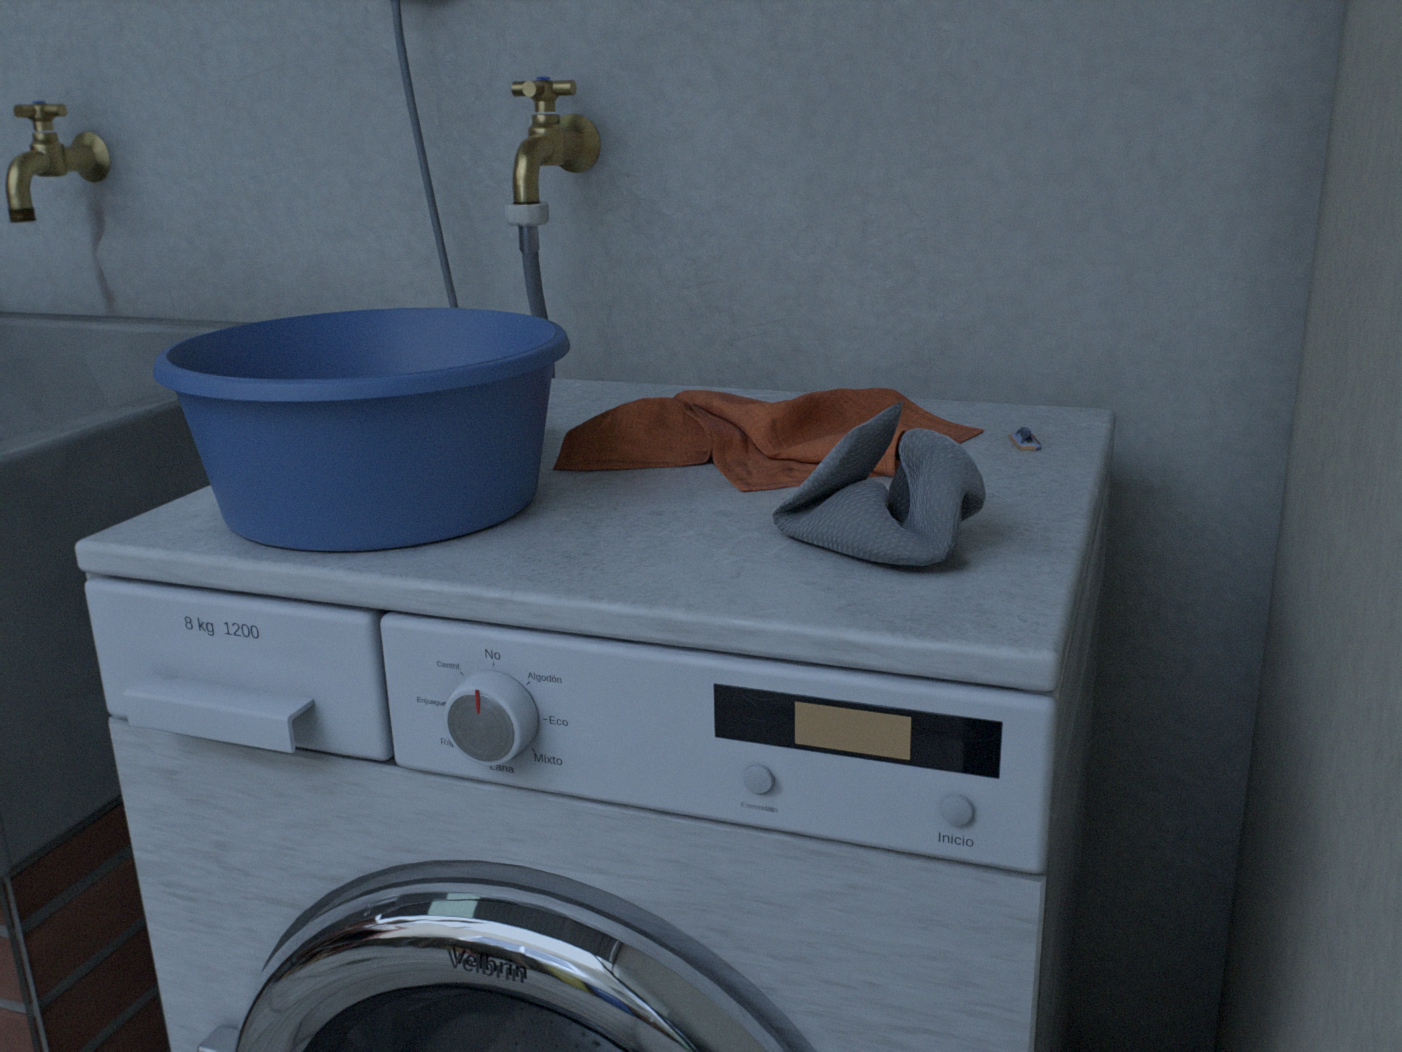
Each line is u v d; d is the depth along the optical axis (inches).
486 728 28.39
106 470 38.92
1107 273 43.74
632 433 37.80
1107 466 39.21
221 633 31.23
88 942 39.94
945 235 45.15
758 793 27.37
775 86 45.49
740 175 46.89
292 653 30.68
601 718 28.30
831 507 30.10
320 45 50.82
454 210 51.10
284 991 32.00
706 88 46.32
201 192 54.76
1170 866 49.63
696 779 27.96
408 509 30.44
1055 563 29.05
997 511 32.60
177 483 41.80
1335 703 28.06
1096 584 38.61
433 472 30.28
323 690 30.71
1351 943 23.63
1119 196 42.88
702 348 49.45
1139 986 51.65
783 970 28.96
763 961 29.07
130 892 41.46
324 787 31.88
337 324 37.17
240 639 31.09
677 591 27.97
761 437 37.25
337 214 52.91
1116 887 50.63
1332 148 38.58
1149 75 41.47
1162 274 43.17
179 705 31.02
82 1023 40.02
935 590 27.68
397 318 37.53
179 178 54.91
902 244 45.74
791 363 48.46
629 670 27.67
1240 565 45.29
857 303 46.93
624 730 28.19
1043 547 30.05
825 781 26.90
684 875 29.06
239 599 30.89
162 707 31.23
